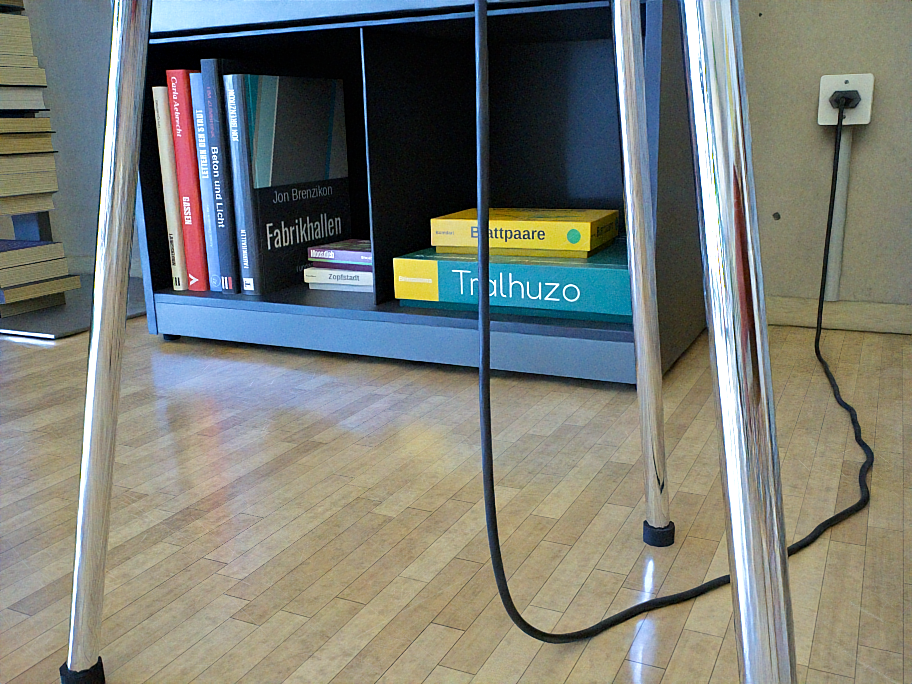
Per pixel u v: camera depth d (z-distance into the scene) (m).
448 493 0.700
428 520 0.654
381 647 0.497
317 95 1.238
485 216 0.393
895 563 0.574
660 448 0.578
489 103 1.320
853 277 1.173
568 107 1.270
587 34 1.154
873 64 1.105
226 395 0.970
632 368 0.921
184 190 1.175
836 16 1.111
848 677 0.460
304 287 1.210
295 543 0.623
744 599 0.240
